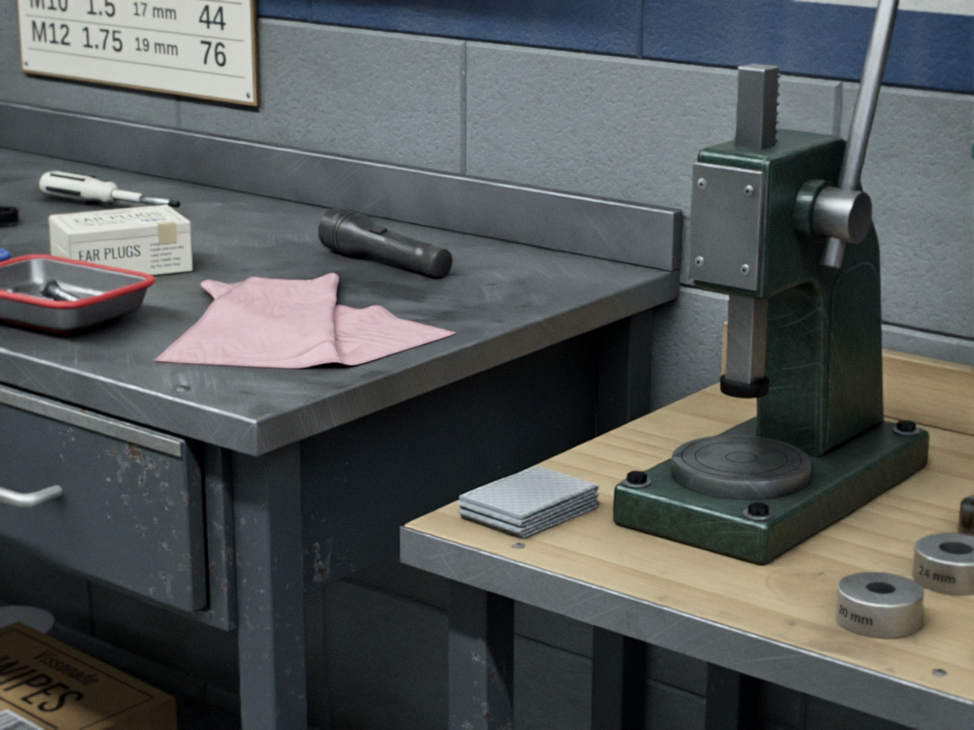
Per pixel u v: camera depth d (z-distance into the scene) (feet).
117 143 7.700
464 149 6.703
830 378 5.070
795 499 4.841
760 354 4.892
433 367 5.284
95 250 6.007
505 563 4.772
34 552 5.469
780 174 4.662
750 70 4.664
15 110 8.051
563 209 6.391
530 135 6.496
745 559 4.740
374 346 5.356
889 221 5.738
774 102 4.709
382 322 5.581
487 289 5.966
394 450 5.533
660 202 6.232
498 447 5.941
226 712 8.035
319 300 5.761
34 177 7.581
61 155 7.934
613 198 6.344
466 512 4.984
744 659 4.383
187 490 4.996
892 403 5.792
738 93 4.699
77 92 7.890
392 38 6.775
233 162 7.313
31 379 5.277
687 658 6.604
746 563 4.739
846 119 5.747
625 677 6.561
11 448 5.421
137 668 8.555
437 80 6.693
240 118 7.340
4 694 7.042
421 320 5.627
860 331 5.158
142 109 7.670
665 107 6.135
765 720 6.469
